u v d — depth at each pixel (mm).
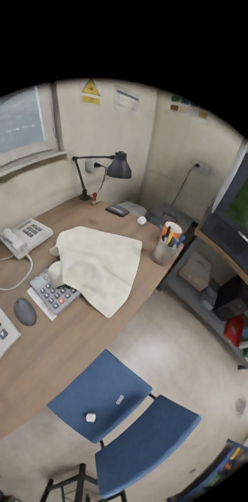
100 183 734
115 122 324
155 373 967
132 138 487
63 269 353
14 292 439
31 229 516
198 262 1025
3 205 434
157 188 979
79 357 357
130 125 369
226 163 305
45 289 421
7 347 353
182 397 853
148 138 529
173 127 323
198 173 567
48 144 327
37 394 313
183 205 931
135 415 832
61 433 774
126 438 334
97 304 397
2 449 620
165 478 429
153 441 244
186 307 1181
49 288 422
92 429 464
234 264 472
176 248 378
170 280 1119
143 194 1149
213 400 780
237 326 906
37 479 478
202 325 1101
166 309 1181
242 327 852
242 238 340
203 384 872
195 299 1042
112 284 393
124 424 804
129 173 390
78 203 653
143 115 290
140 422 371
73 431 786
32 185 459
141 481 462
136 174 871
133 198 1157
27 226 533
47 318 402
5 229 493
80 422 480
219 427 612
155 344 1063
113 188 857
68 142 357
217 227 424
